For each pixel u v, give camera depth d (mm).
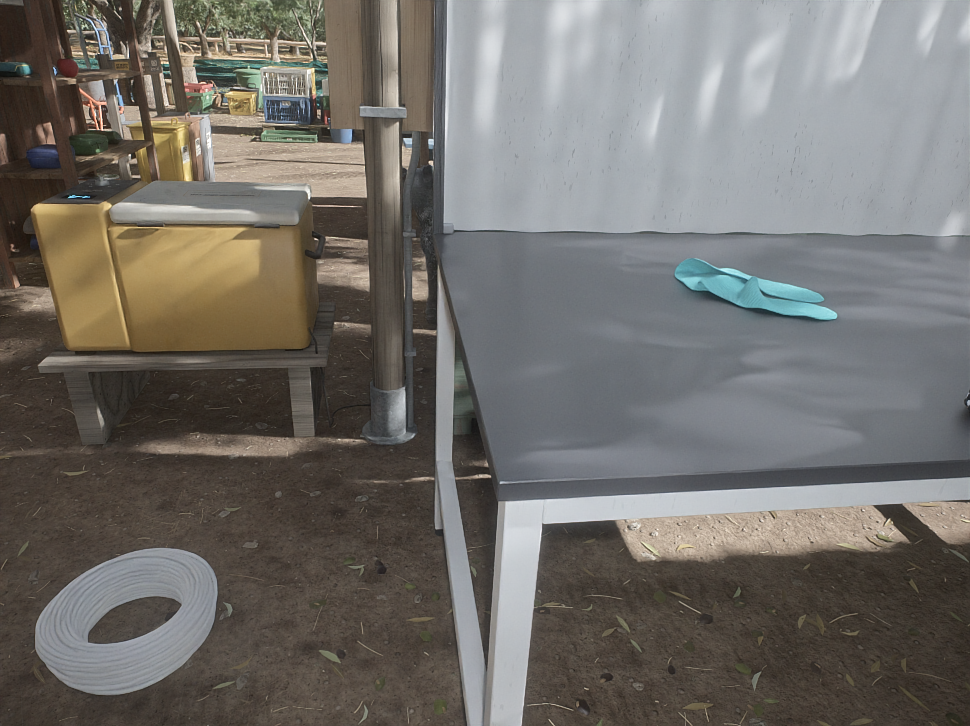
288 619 1338
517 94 1225
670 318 930
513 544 605
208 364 1786
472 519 1650
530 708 1181
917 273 1195
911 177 1409
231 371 2311
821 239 1394
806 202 1406
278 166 6009
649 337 864
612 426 653
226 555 1494
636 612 1398
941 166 1411
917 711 1215
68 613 1225
